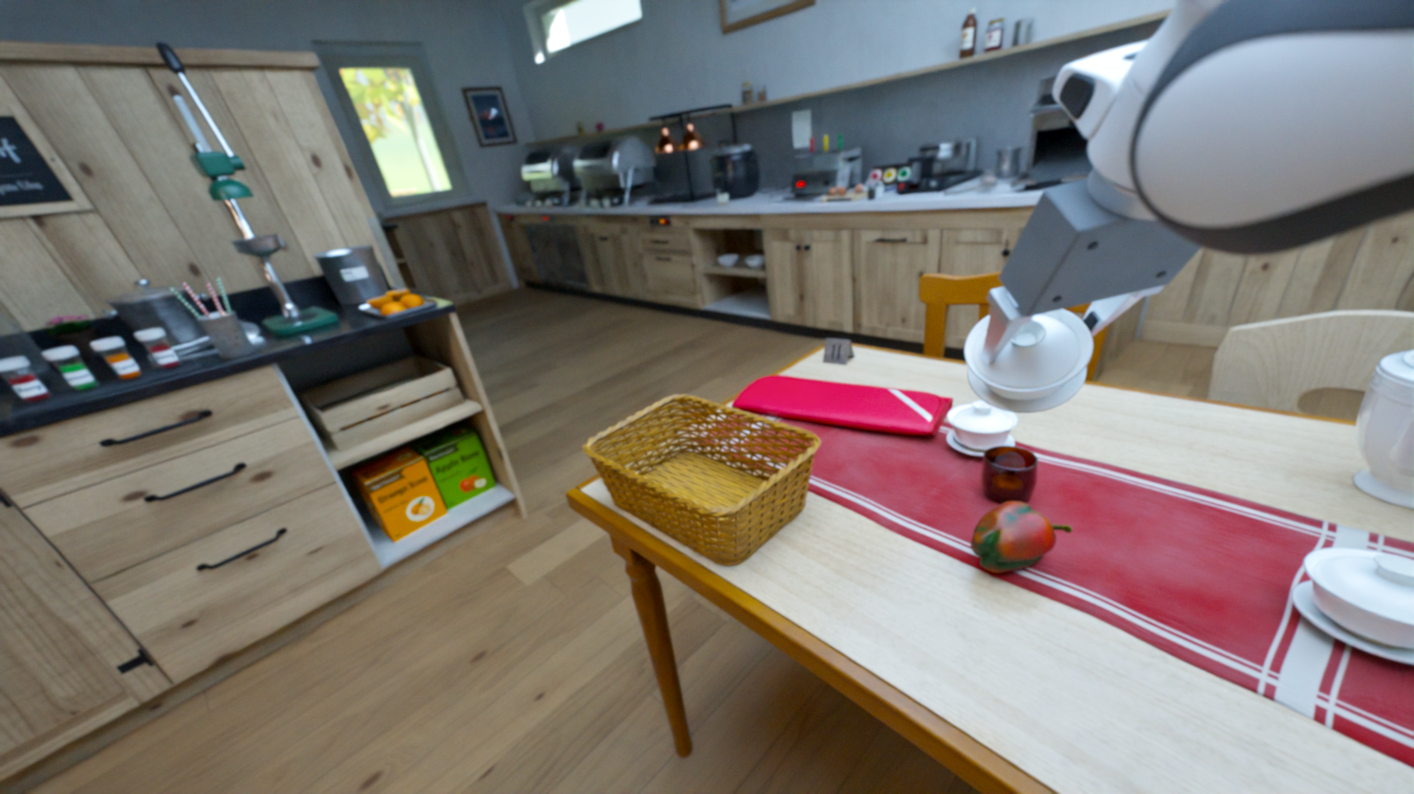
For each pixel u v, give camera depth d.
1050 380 0.523
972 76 2.982
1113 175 0.366
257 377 1.582
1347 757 0.513
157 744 1.611
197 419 1.497
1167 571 0.693
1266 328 1.041
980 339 0.564
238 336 1.565
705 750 1.333
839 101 3.509
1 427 1.321
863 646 0.646
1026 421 1.019
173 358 1.504
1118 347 2.748
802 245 3.321
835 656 0.639
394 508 2.009
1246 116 0.219
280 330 1.725
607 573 1.904
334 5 4.783
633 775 1.309
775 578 0.755
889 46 3.211
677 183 4.770
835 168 3.331
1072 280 0.428
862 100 3.410
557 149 5.013
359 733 1.523
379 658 1.734
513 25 5.508
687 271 4.154
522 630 1.738
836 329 3.392
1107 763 0.520
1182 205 0.247
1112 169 0.365
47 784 1.571
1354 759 0.512
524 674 1.594
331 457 1.818
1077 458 0.904
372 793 1.379
